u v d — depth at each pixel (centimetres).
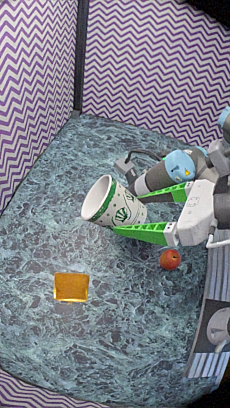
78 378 39.8
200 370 38.1
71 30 62.0
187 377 35.9
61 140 91.8
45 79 64.1
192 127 90.8
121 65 77.9
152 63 71.8
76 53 74.6
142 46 66.6
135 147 92.4
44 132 81.3
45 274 57.7
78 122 101.1
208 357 39.0
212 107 76.9
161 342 46.8
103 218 34.0
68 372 40.8
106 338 47.8
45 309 51.6
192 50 58.7
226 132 44.4
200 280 58.2
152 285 57.4
